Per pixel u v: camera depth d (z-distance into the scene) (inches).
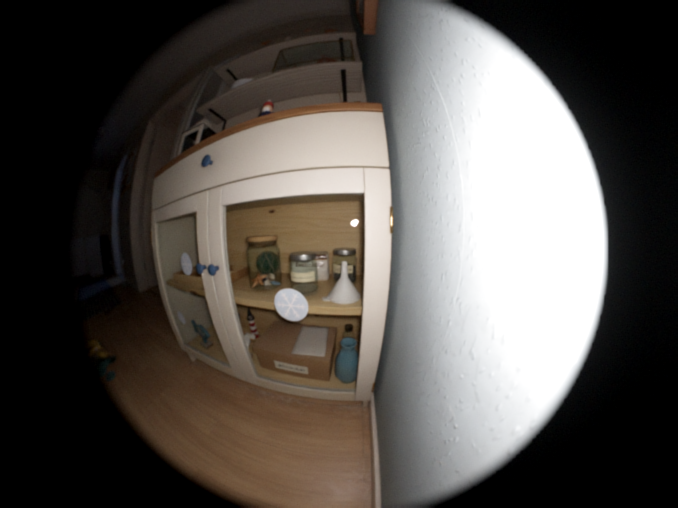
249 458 4.89
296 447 7.76
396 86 6.31
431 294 5.62
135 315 18.94
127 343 9.63
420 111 4.76
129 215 27.01
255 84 13.78
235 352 12.93
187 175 10.71
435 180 5.03
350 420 11.83
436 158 4.64
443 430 2.16
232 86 13.68
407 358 7.08
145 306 25.21
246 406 11.96
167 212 11.54
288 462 5.67
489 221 2.58
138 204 30.45
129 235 29.04
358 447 8.01
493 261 2.48
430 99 3.69
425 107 4.26
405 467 2.35
